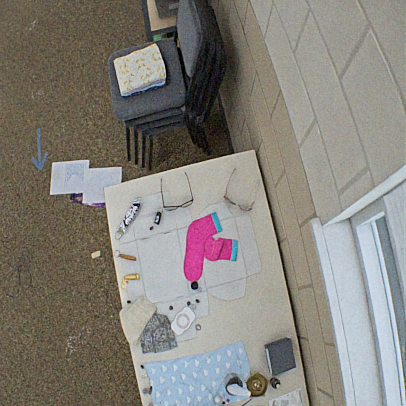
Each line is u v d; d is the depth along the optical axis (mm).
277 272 1587
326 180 1015
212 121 2547
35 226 2366
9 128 2533
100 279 2296
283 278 1581
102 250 2339
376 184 735
